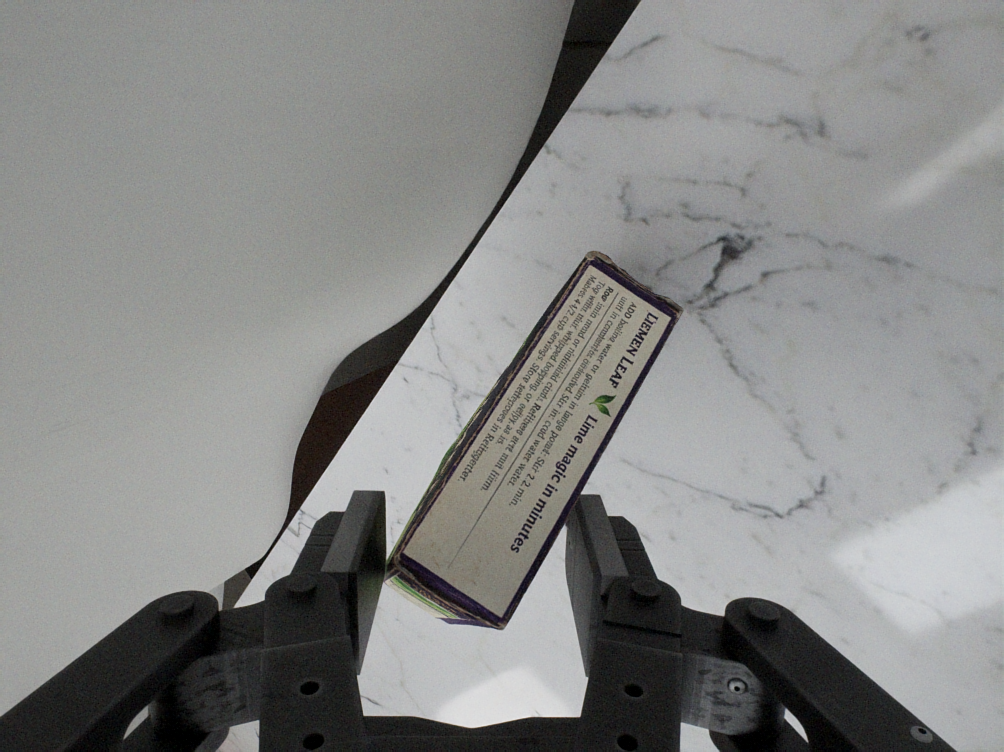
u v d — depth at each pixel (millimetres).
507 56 190
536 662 319
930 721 213
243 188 146
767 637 109
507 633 324
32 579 273
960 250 166
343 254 195
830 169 177
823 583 218
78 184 118
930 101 160
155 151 125
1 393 144
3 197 109
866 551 206
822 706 95
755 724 113
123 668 98
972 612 194
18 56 100
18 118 104
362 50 149
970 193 161
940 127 160
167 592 362
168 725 110
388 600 377
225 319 181
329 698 87
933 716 212
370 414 329
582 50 529
